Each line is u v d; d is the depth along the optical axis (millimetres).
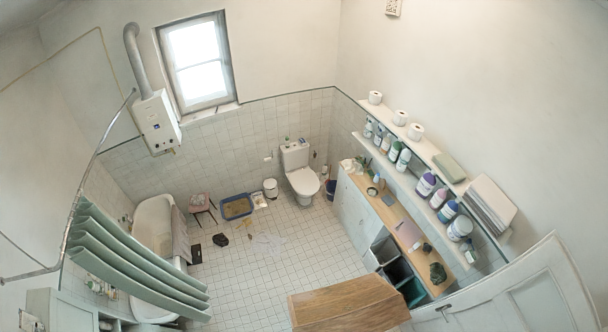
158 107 1547
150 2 1021
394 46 1379
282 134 2678
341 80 2280
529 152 679
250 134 2473
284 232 2766
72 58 885
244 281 2281
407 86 1434
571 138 406
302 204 3031
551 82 435
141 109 1469
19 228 424
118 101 1451
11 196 393
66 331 384
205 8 1302
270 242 2639
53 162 908
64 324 397
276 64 1990
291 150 2696
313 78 2282
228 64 1915
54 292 436
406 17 1135
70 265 854
